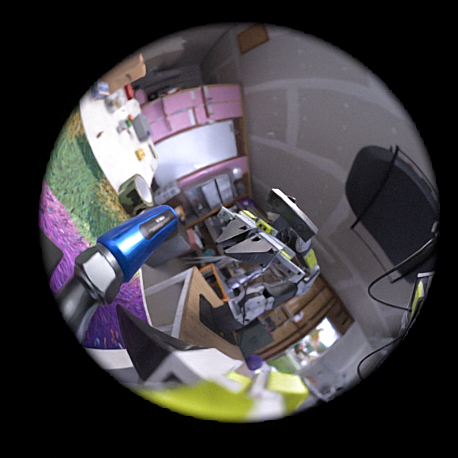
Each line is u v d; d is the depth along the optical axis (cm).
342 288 162.6
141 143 39.4
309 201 186.6
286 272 15.4
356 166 54.3
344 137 73.3
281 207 21.7
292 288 34.4
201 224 331.1
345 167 95.4
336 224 148.1
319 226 187.5
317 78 37.1
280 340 151.5
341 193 119.2
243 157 285.5
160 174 205.0
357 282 121.3
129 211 20.7
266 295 36.1
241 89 141.7
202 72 157.3
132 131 27.5
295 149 154.4
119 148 18.4
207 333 19.7
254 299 29.3
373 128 31.5
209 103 140.7
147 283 84.0
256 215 278.8
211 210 320.9
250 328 147.9
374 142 40.9
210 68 124.7
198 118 163.7
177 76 130.9
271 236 18.9
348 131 63.3
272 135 174.8
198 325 19.4
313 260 33.2
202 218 303.5
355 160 55.9
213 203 301.5
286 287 35.7
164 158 187.3
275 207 22.8
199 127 179.6
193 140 194.5
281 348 136.6
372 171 40.7
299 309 190.5
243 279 154.2
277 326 162.9
